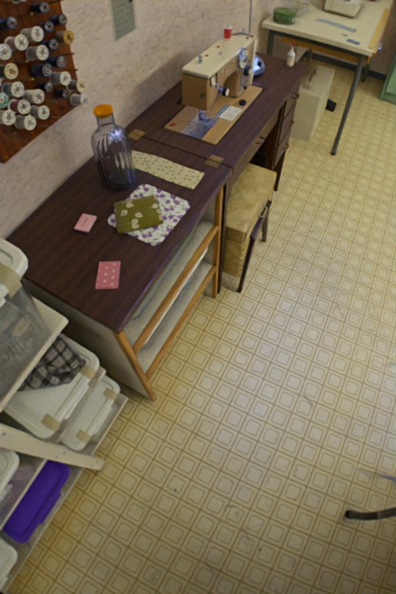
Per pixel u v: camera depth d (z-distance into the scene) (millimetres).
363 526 1037
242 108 1203
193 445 1221
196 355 1440
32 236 842
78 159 998
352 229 1882
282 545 1007
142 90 1149
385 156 2290
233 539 1020
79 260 804
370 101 2730
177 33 1189
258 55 1482
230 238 1341
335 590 907
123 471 1149
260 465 1181
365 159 2256
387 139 2413
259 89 1290
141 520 1048
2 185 778
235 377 1388
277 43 2269
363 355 1451
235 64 1103
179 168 1004
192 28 1262
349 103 1953
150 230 864
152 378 1373
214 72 982
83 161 1022
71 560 944
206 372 1397
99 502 1075
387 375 1394
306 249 1791
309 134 2293
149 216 870
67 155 949
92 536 1001
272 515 1072
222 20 1447
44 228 858
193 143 1077
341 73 3008
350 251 1791
